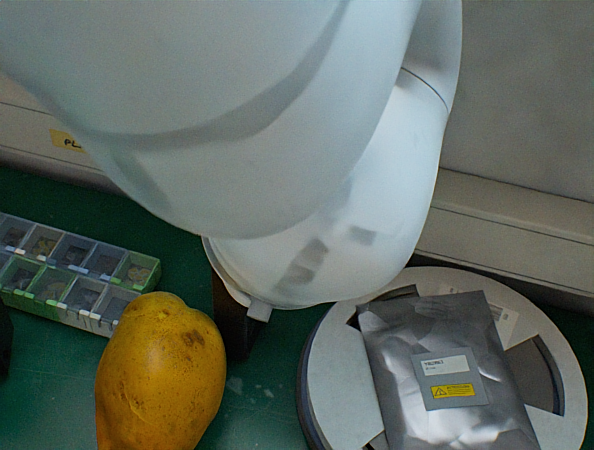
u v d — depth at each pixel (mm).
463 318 552
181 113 157
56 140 606
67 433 535
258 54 151
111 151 177
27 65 141
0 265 608
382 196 267
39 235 625
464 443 494
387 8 195
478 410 506
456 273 584
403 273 583
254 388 561
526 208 541
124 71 140
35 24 126
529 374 537
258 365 572
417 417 502
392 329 545
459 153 549
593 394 570
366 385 526
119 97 149
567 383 532
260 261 277
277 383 564
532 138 523
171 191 189
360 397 520
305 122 178
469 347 533
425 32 269
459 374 520
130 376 483
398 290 586
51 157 623
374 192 266
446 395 509
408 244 277
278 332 590
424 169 280
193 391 489
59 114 168
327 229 264
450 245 571
